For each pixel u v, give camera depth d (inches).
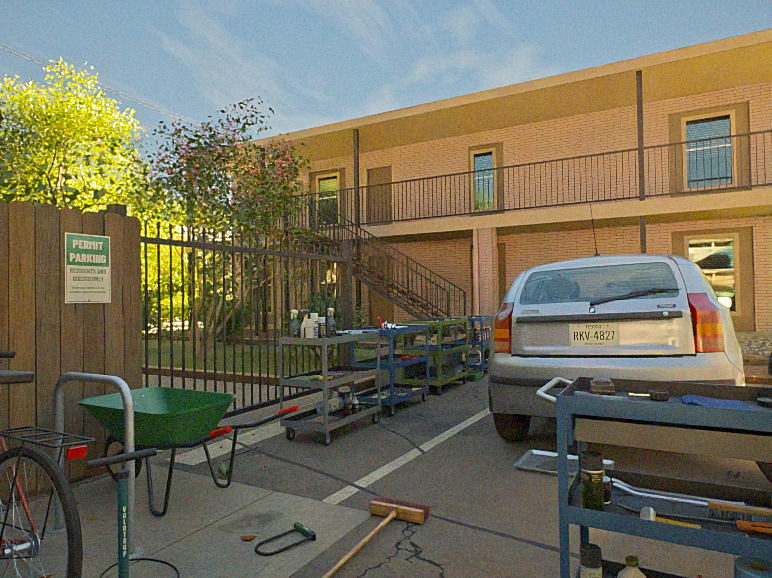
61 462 104.31
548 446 155.76
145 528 103.81
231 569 87.49
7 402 117.64
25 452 69.10
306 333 166.55
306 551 93.29
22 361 120.59
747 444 54.39
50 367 125.95
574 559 89.22
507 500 115.33
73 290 131.07
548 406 136.33
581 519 61.61
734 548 54.23
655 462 139.47
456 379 279.40
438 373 236.12
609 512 64.97
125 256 144.13
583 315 132.35
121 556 76.18
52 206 127.21
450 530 101.04
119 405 129.24
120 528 76.24
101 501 118.22
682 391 70.79
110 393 139.34
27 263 122.02
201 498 119.03
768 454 53.52
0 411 116.37
